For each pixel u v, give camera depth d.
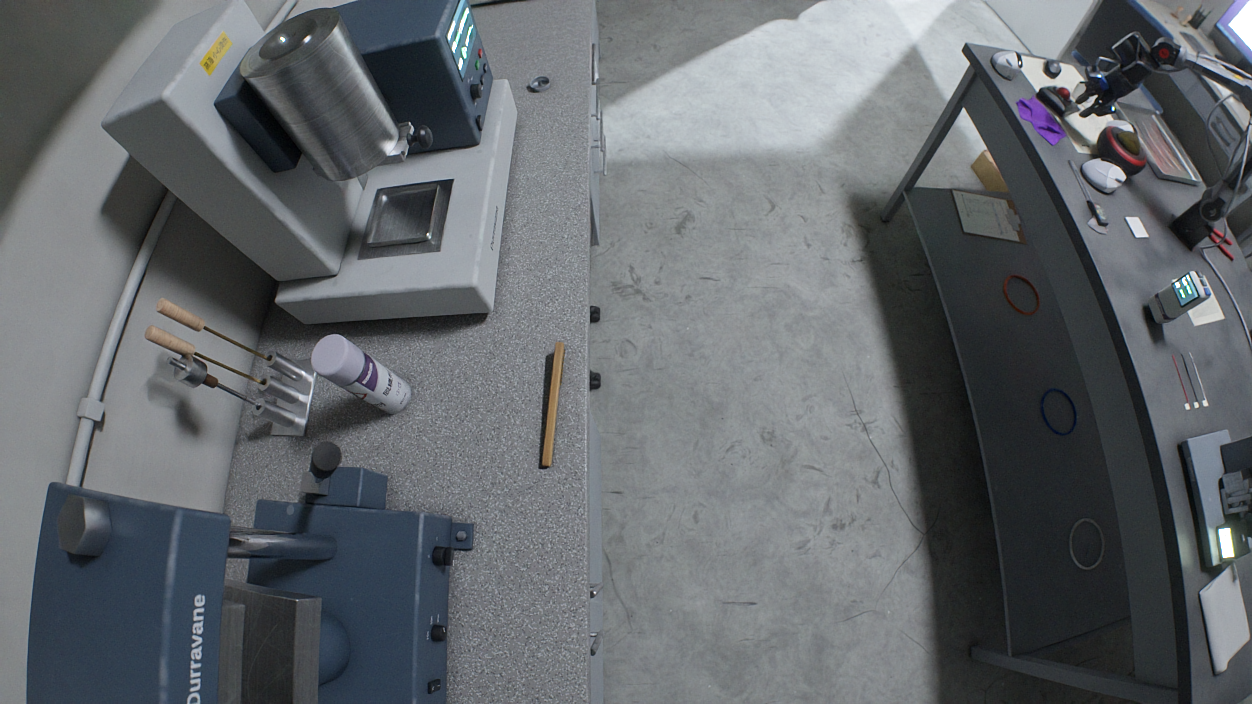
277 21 0.819
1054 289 0.950
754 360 1.651
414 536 0.588
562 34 1.164
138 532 0.263
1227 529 0.477
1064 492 1.150
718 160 2.027
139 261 0.562
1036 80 1.017
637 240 1.887
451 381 0.791
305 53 0.429
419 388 0.790
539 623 0.631
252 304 0.848
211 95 0.448
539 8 1.235
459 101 0.744
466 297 0.755
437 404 0.776
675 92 2.231
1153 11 1.452
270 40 0.452
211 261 0.735
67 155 0.430
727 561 1.399
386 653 0.528
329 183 0.717
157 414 0.607
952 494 1.397
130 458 0.545
